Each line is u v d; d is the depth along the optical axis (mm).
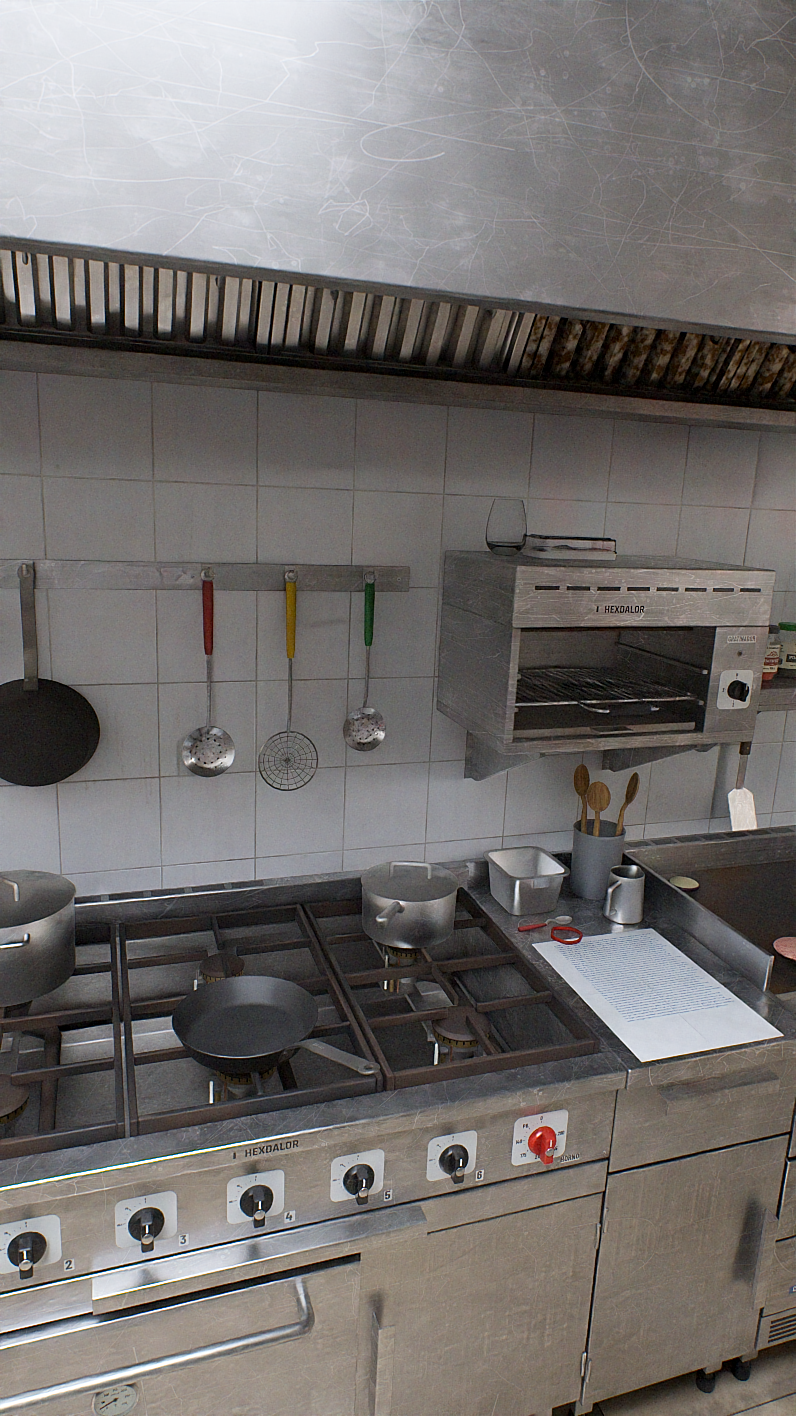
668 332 1828
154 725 1869
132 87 709
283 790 1964
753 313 931
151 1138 1295
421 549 1965
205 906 1940
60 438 1686
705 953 1906
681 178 872
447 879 1899
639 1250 1651
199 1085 1789
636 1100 1560
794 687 2089
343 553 1911
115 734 1847
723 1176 1677
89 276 1481
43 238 714
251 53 730
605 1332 1674
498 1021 1963
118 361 1539
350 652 1968
